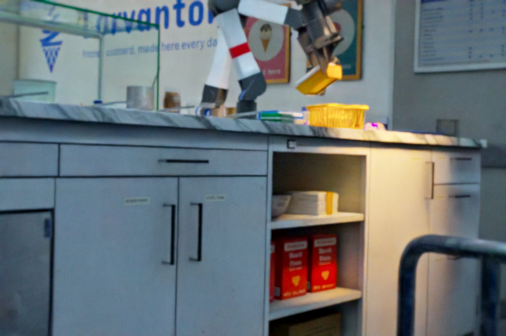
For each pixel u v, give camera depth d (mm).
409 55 4413
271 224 2065
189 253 1801
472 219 3131
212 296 1871
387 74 4500
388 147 2549
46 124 1472
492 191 4118
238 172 1934
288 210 2387
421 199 2756
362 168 2452
